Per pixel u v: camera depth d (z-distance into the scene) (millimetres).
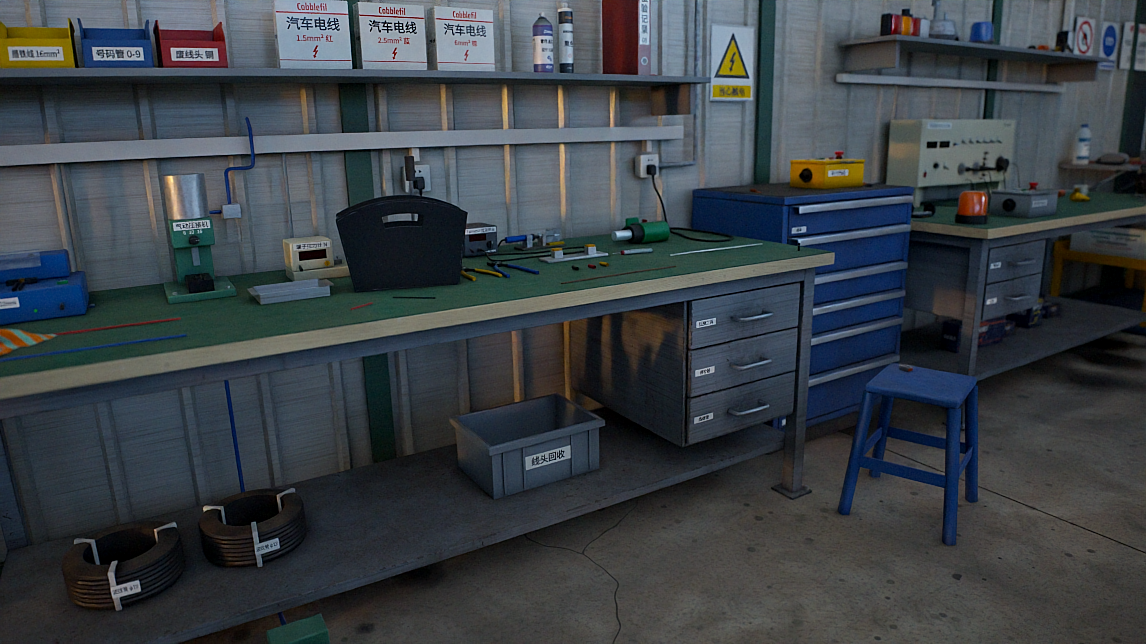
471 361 2680
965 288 3014
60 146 1857
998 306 3032
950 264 3056
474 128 2510
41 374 1289
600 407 3034
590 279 1981
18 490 2001
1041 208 3141
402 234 1878
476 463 2248
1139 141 5175
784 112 3230
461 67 2293
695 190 2986
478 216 2582
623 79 2449
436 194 2486
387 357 2488
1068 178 4684
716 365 2228
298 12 2019
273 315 1662
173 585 1761
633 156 2874
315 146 2194
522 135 2544
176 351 1405
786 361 2392
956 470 2177
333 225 2327
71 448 2056
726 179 3148
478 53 2316
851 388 3016
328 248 2059
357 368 2461
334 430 2460
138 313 1709
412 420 2602
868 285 2941
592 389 2651
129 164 1998
